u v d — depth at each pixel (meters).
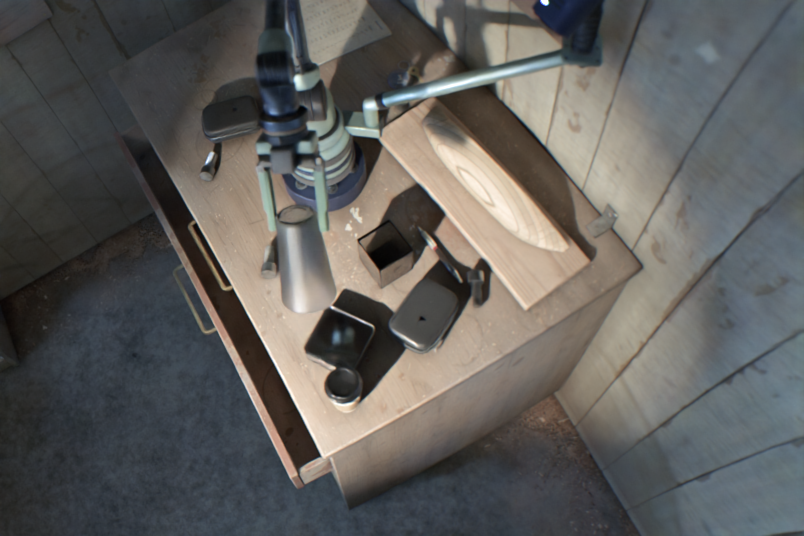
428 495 1.828
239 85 1.609
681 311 0.995
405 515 1.837
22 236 2.498
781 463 0.912
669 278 0.991
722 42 0.682
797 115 0.644
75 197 2.420
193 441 2.214
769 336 0.824
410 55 1.436
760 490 0.984
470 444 1.826
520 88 1.196
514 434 1.775
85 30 1.876
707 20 0.686
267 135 0.924
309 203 1.379
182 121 1.640
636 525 1.508
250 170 1.506
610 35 0.857
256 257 1.420
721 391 0.975
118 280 2.574
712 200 0.815
